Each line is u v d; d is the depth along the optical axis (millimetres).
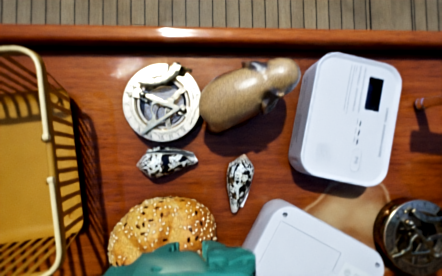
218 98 210
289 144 288
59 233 190
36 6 1001
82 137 274
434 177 298
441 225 277
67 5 1009
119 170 275
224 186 281
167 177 278
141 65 281
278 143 287
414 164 297
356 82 258
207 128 277
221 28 267
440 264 273
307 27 1071
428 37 281
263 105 211
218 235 278
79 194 263
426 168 298
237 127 285
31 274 191
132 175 275
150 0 1032
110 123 276
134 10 1026
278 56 292
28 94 264
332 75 257
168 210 239
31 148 267
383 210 286
